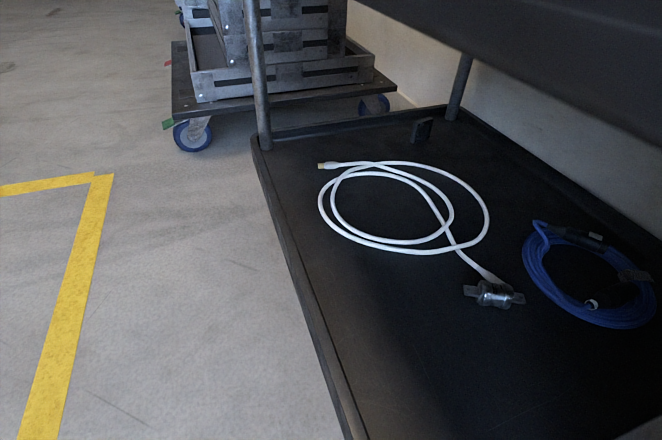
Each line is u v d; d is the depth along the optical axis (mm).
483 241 477
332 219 508
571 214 523
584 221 511
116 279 615
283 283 613
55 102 1172
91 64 1463
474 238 482
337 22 822
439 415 311
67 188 813
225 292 597
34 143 966
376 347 359
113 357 508
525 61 61
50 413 450
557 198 552
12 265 636
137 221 730
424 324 380
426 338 367
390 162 616
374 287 416
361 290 413
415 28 92
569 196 550
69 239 688
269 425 443
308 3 777
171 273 627
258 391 475
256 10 498
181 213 751
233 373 493
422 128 663
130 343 525
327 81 911
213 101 850
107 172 865
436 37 84
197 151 935
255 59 540
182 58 1093
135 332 538
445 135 705
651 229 479
